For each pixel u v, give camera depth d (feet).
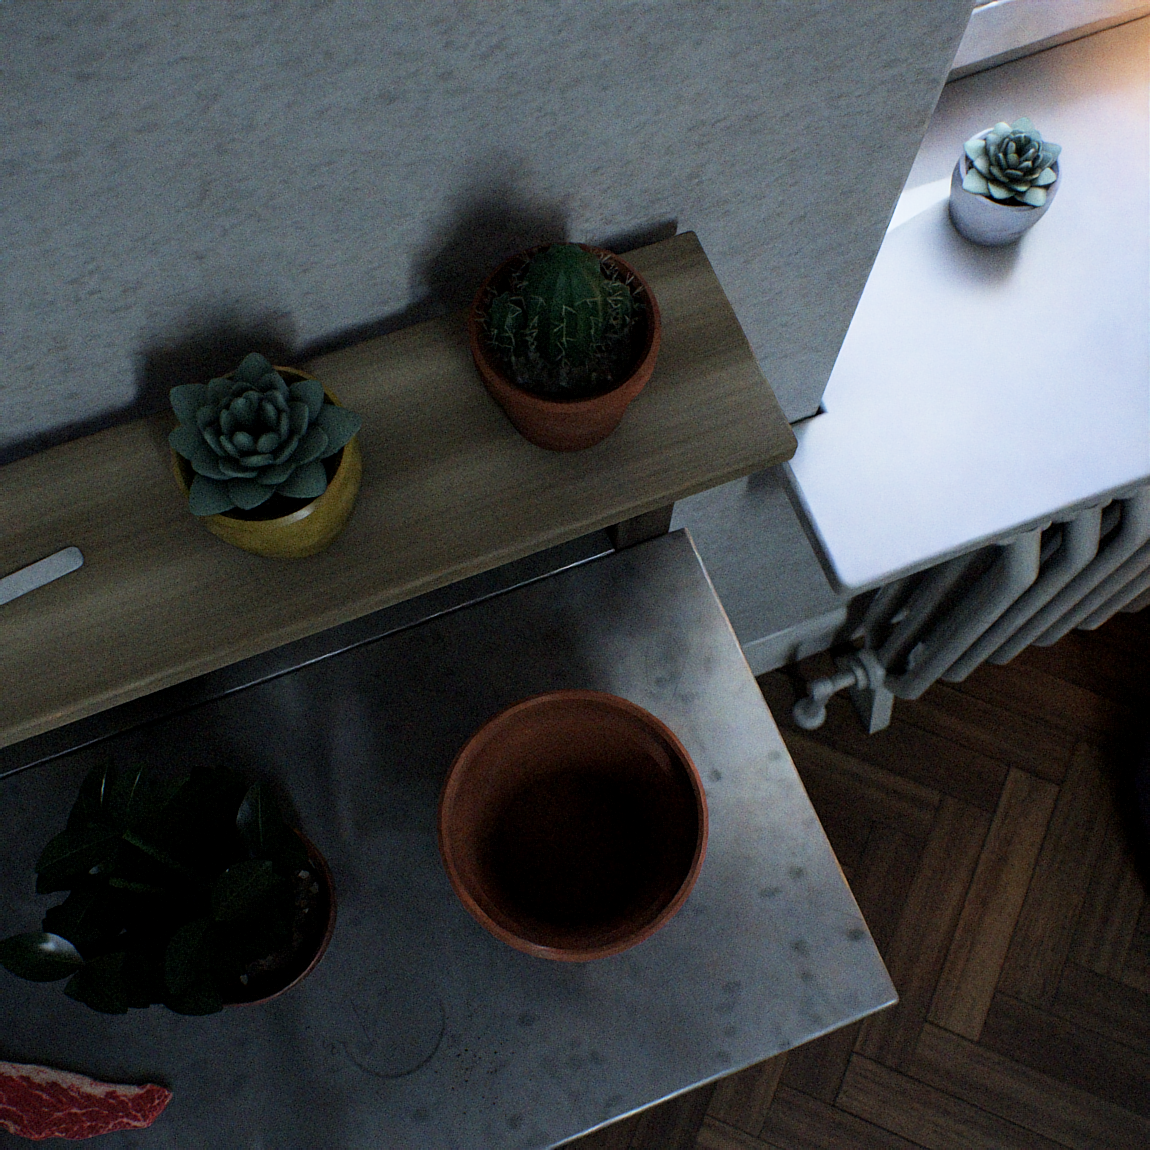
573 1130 2.775
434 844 2.960
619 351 1.968
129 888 2.203
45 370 2.031
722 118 2.097
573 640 3.110
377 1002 2.854
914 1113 5.422
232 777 2.265
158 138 1.681
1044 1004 5.558
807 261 2.642
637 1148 5.378
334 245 2.018
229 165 1.774
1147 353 3.465
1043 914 5.674
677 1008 2.852
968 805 5.821
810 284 2.739
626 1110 2.787
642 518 3.058
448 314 2.201
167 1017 2.842
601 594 3.146
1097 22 3.756
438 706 3.059
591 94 1.923
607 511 2.092
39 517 2.084
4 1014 2.843
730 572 4.460
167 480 2.104
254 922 2.354
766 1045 2.829
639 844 2.936
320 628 2.067
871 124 2.275
